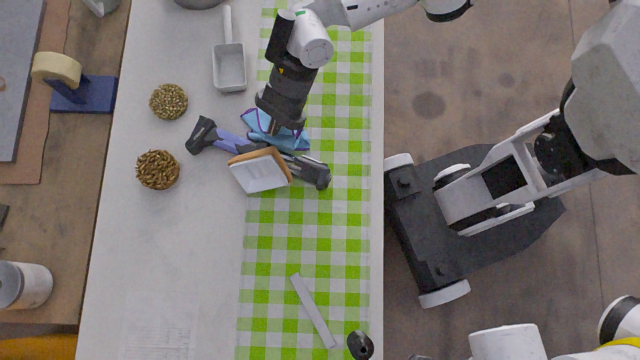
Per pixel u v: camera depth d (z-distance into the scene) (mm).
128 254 1019
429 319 1754
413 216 1659
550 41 2053
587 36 709
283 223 1036
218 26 1163
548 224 1676
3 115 1206
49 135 1218
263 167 1002
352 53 1144
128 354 967
